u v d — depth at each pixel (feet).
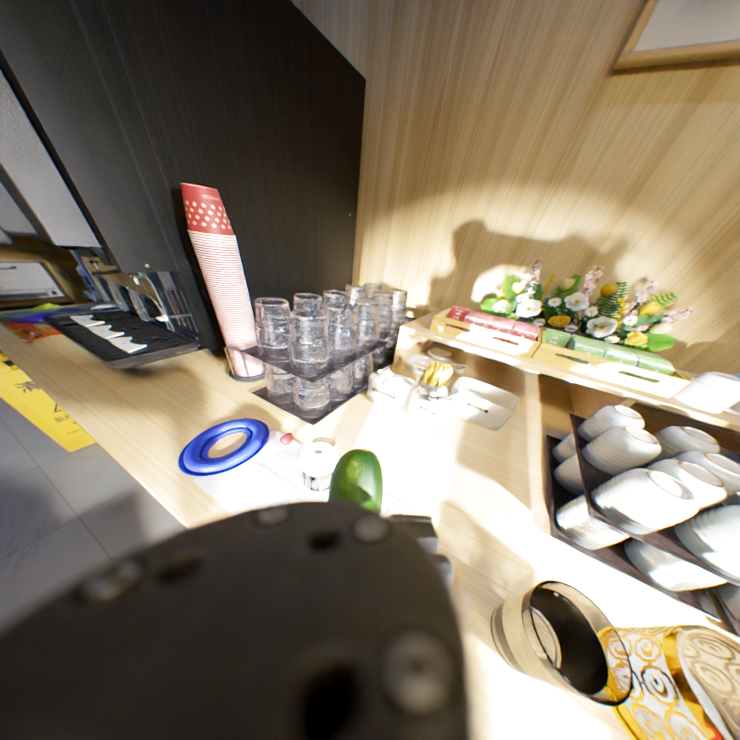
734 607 1.063
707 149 1.730
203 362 2.274
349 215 2.642
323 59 1.742
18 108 0.949
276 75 1.563
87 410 1.583
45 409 3.538
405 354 2.685
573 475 1.482
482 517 1.308
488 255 2.717
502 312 2.433
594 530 1.150
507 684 0.807
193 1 1.170
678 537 1.055
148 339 1.883
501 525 1.283
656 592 1.106
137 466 1.295
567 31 1.754
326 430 1.718
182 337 1.989
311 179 2.088
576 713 0.774
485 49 1.975
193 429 1.565
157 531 3.074
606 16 1.653
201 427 1.588
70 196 1.137
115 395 1.738
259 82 1.509
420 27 2.082
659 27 1.562
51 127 1.022
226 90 1.405
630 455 1.231
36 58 0.933
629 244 2.154
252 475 1.338
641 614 1.026
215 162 1.512
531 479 1.583
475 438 1.859
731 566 0.917
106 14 1.007
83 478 3.520
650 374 1.665
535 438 1.958
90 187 1.172
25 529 2.909
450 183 2.544
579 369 1.863
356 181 2.505
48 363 1.951
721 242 1.910
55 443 3.943
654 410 2.662
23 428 4.104
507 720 0.744
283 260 2.227
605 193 2.066
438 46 2.089
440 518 1.272
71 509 3.157
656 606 1.058
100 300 3.568
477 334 2.108
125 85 1.122
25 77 0.933
